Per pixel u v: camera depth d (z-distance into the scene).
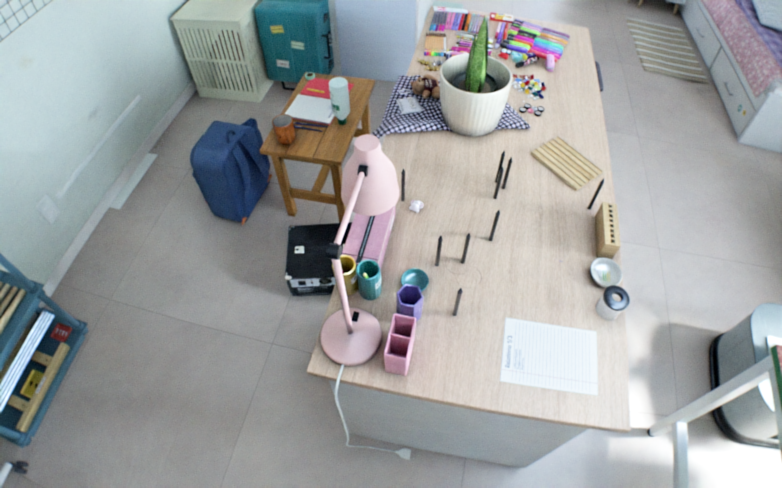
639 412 1.556
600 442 1.497
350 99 1.950
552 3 3.487
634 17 3.408
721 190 2.241
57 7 1.604
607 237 1.058
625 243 2.031
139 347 1.714
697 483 1.380
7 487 1.331
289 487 1.418
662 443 1.479
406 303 1.013
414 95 1.482
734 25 2.614
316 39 2.373
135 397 1.587
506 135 1.367
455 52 1.639
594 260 1.091
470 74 1.304
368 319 0.980
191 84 2.691
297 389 1.631
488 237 1.135
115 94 2.072
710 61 2.918
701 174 2.312
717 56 2.818
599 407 0.871
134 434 1.501
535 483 1.422
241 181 1.972
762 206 2.173
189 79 2.669
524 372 0.921
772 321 1.445
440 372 0.925
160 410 1.562
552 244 1.122
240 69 2.484
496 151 1.324
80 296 1.848
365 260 0.981
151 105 2.366
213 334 1.760
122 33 2.021
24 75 1.528
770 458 1.404
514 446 1.218
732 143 2.480
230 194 1.929
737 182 2.280
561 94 1.501
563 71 1.587
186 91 2.655
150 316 1.801
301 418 1.565
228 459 1.467
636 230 2.077
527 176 1.263
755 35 2.430
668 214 2.137
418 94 1.471
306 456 1.484
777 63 2.238
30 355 1.577
